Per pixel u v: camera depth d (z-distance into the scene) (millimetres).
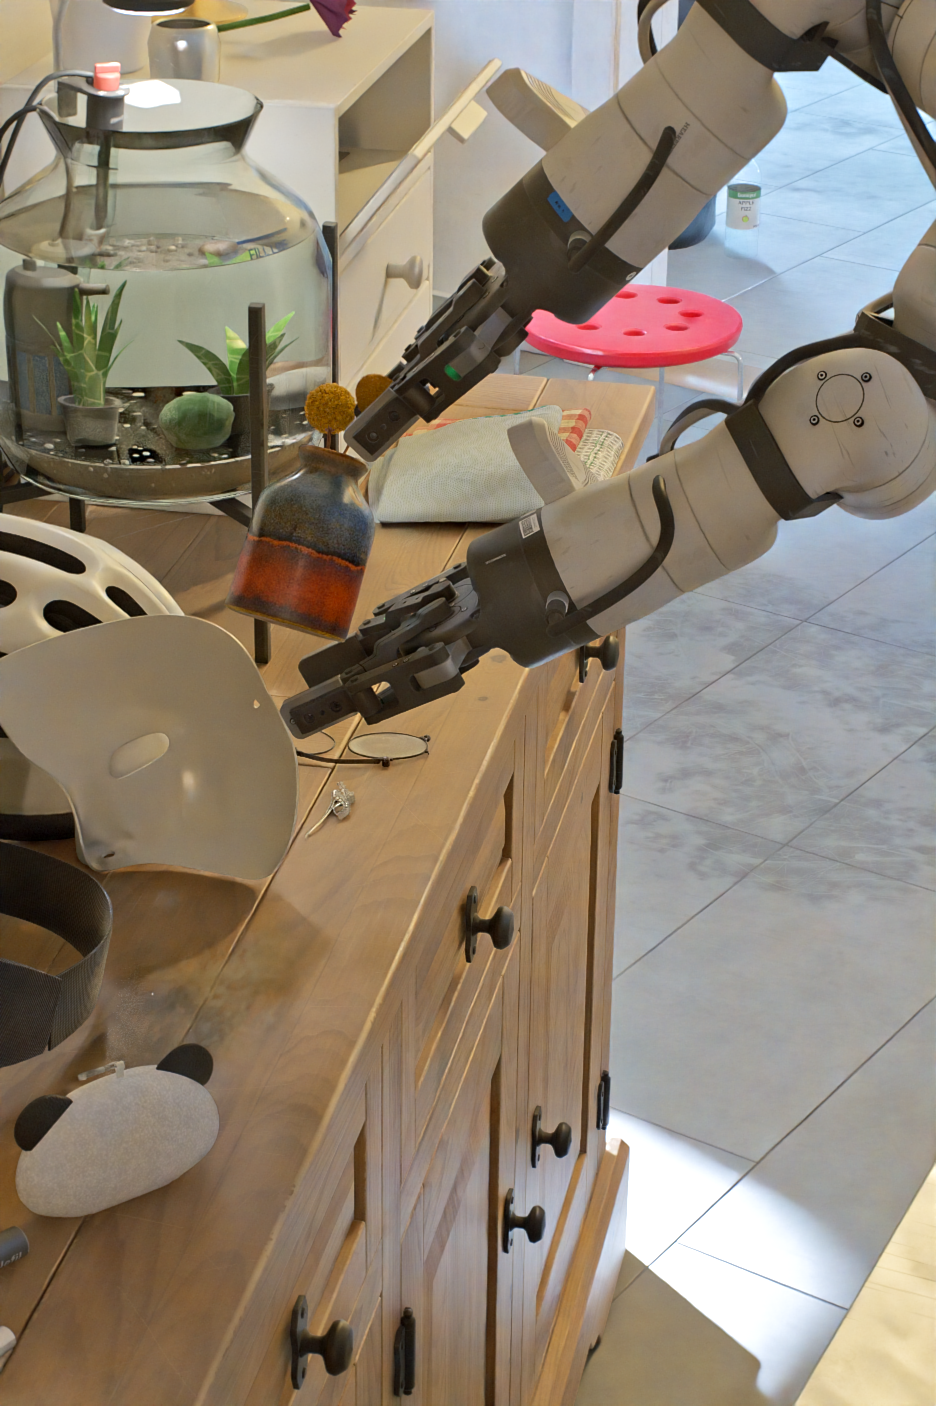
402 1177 1675
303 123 1964
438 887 1621
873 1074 3002
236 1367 1256
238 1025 1469
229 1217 1319
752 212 5601
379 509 2080
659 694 3834
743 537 1486
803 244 5741
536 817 2049
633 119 1416
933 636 4017
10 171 2020
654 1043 3051
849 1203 2794
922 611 4095
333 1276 1537
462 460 2116
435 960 1738
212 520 2091
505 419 2189
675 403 4878
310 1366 1476
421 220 2265
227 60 2076
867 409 1441
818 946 3240
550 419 2166
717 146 1411
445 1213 1860
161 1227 1312
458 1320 1933
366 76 2038
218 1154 1365
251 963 1523
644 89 1416
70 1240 1304
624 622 1521
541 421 1526
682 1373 2558
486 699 1822
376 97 2267
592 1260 2512
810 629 4033
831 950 3232
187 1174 1349
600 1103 2561
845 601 4124
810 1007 3121
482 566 1516
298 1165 1357
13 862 1558
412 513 2076
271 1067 1433
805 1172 2840
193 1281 1276
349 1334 1426
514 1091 2071
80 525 2058
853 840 3469
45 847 1639
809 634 4018
